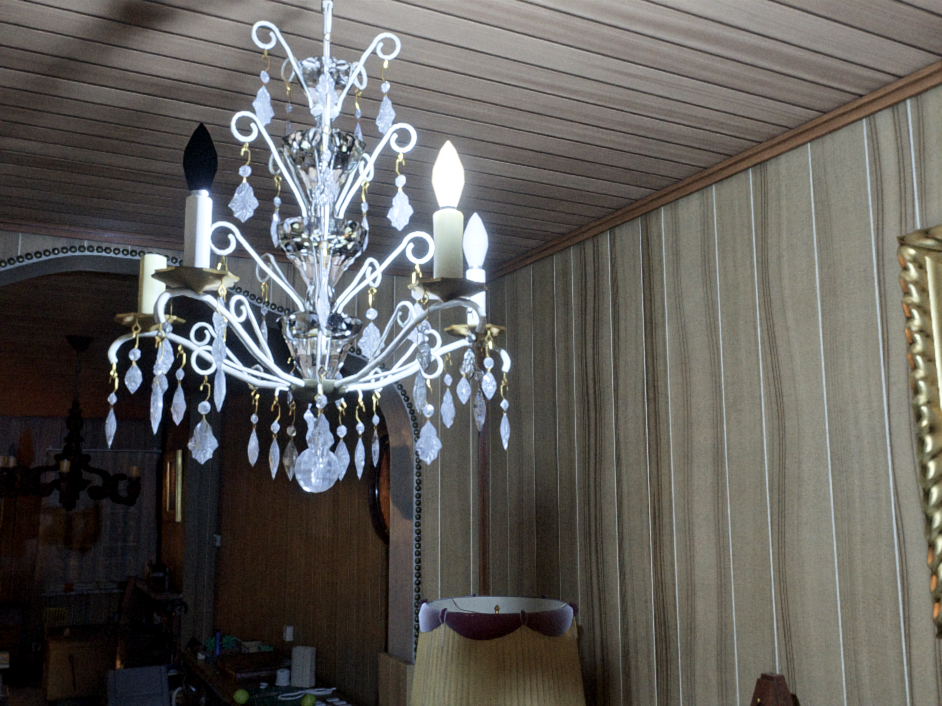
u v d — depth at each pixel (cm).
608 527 259.9
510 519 310.8
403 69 173.5
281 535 567.7
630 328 256.8
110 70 173.7
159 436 1024.5
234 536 684.0
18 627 897.6
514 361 315.6
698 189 233.1
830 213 195.5
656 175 232.4
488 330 116.0
